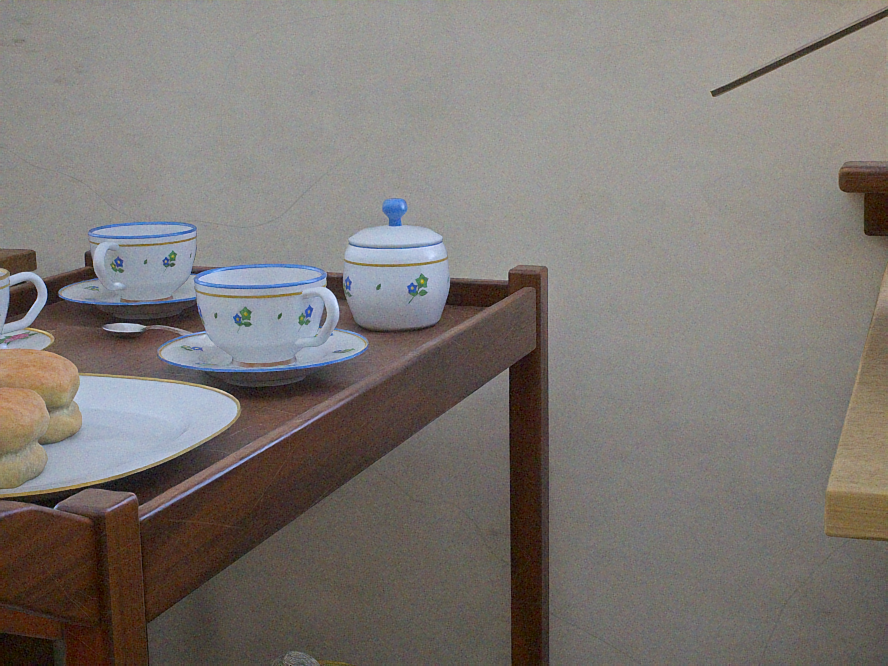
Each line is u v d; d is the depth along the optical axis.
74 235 1.489
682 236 1.299
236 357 1.000
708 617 1.361
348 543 1.461
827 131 1.244
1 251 1.470
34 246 1.506
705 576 1.354
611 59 1.288
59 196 1.486
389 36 1.346
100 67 1.443
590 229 1.323
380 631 1.469
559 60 1.302
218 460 0.827
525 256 1.347
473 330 1.075
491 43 1.318
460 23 1.323
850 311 1.267
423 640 1.457
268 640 1.512
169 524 0.689
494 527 1.409
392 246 1.138
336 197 1.393
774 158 1.262
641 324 1.326
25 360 0.834
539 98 1.315
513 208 1.342
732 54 1.256
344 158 1.383
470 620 1.436
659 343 1.324
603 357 1.343
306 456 0.823
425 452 1.416
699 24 1.259
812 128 1.247
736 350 1.304
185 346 1.030
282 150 1.401
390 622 1.464
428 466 1.418
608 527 1.374
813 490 1.307
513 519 1.266
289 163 1.401
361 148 1.376
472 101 1.334
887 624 1.310
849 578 1.313
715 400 1.319
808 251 1.268
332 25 1.361
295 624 1.498
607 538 1.376
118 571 0.647
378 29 1.348
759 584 1.339
